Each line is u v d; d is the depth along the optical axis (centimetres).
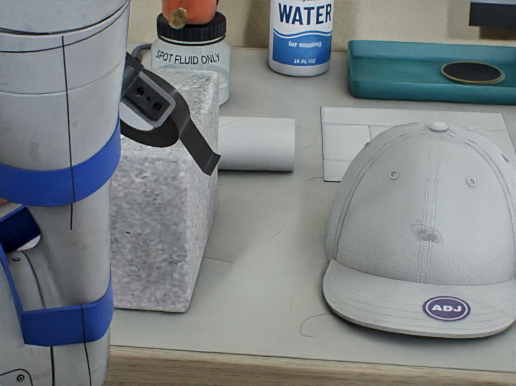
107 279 70.0
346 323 113.5
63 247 67.8
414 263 115.6
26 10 56.4
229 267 121.9
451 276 115.7
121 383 109.5
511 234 117.7
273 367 107.7
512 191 118.5
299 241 126.9
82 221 65.9
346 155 145.1
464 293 114.9
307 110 157.0
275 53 166.9
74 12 57.2
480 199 115.7
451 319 111.1
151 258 111.9
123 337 110.5
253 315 114.3
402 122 154.0
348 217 119.4
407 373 107.0
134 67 82.1
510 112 158.3
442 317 111.2
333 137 149.5
